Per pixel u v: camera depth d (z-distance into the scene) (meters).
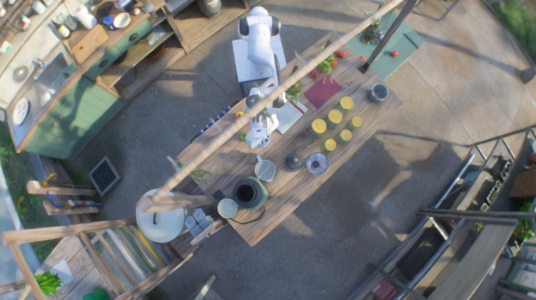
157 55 2.395
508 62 2.676
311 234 2.347
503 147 1.883
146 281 1.297
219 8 2.554
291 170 1.556
